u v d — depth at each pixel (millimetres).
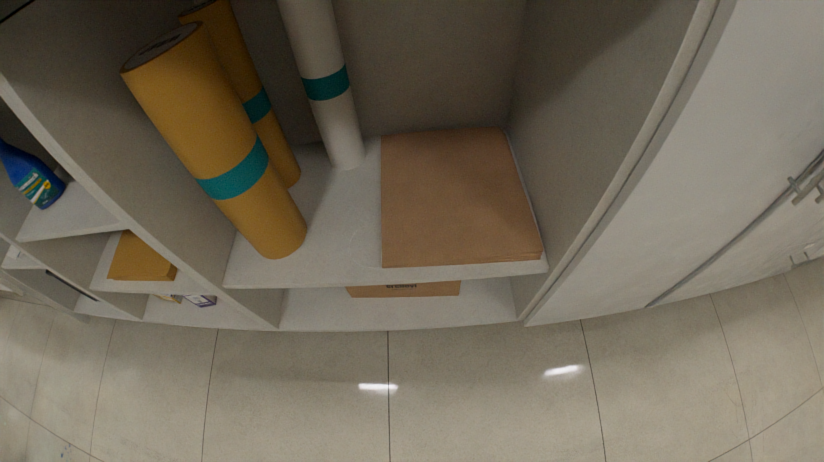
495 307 821
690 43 181
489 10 524
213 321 834
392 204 634
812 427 475
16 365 775
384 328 809
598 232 413
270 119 572
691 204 347
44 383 753
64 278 555
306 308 851
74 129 245
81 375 800
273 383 831
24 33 143
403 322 816
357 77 649
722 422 616
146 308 861
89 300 880
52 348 853
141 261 628
